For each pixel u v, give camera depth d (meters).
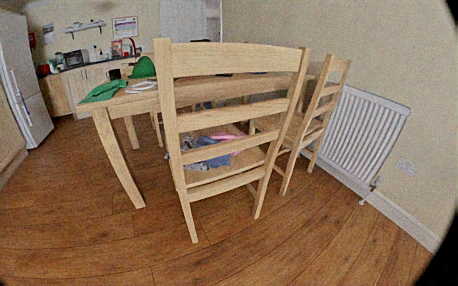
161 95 0.277
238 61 0.305
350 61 0.624
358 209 0.647
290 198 0.864
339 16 0.687
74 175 1.007
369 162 0.623
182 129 0.348
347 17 0.639
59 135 1.605
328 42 0.835
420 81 0.340
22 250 0.327
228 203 0.883
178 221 0.767
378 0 0.413
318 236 0.583
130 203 0.854
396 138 0.462
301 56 0.358
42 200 0.698
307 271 0.431
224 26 2.033
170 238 0.665
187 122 0.343
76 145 1.419
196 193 0.510
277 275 0.452
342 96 0.758
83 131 1.724
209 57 0.279
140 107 0.626
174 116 0.312
